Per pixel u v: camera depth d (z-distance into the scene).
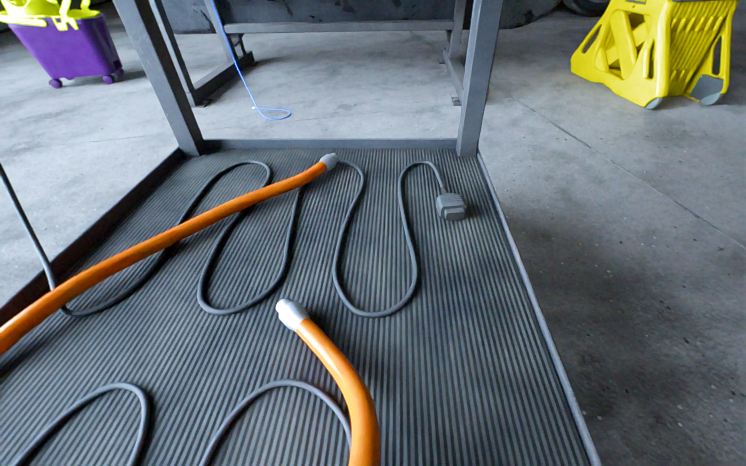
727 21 1.082
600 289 0.563
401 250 0.372
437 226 0.403
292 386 0.259
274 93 1.370
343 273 0.348
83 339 0.294
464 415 0.240
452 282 0.335
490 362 0.270
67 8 1.307
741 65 1.535
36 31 1.329
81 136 1.084
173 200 0.457
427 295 0.323
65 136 1.086
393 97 1.304
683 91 1.235
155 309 0.317
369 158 0.536
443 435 0.231
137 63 1.793
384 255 0.367
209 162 0.537
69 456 0.226
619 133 1.019
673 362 0.463
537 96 1.280
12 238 0.697
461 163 0.518
